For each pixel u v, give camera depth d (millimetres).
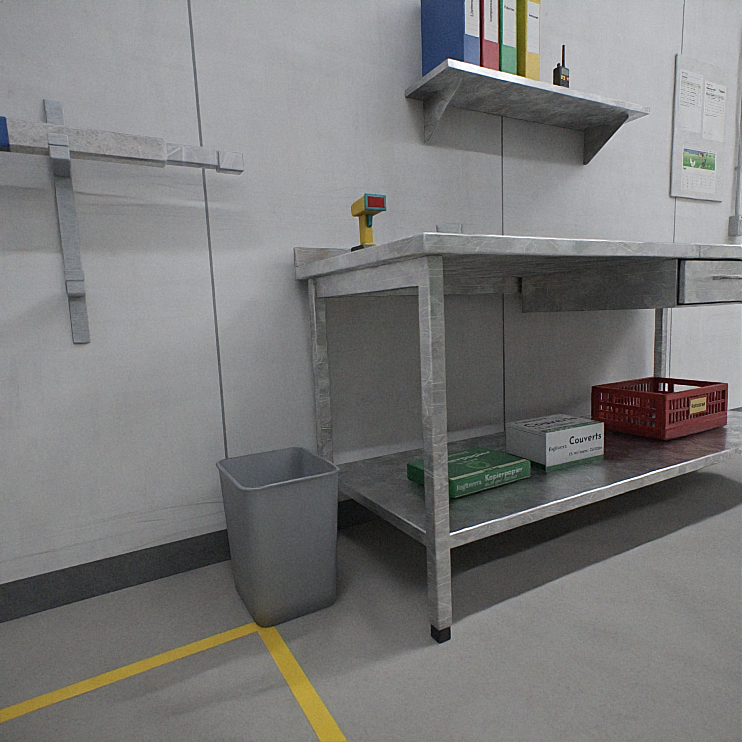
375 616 1270
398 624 1234
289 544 1237
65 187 1307
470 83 1684
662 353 2479
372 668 1087
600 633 1173
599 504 1917
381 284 1234
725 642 1131
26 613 1350
